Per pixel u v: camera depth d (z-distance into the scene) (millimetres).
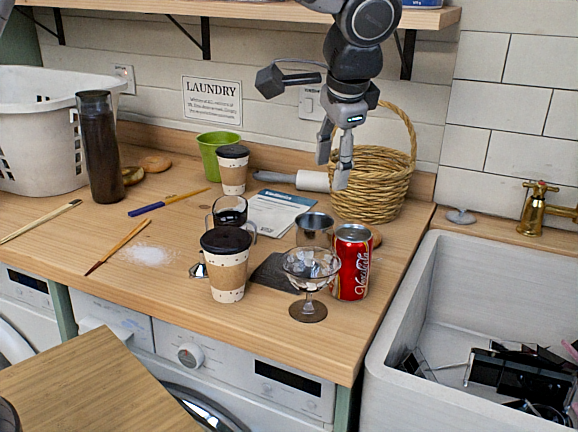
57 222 1062
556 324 1048
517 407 870
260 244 992
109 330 880
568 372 906
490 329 1120
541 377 933
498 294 1080
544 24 972
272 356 746
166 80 1429
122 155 1457
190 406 941
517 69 1009
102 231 1029
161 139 1494
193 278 877
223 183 1200
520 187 1096
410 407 692
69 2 1153
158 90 1456
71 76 1359
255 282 867
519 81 1016
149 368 1003
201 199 1184
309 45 1199
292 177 1234
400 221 1097
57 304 1020
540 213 1042
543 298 1040
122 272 891
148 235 1018
